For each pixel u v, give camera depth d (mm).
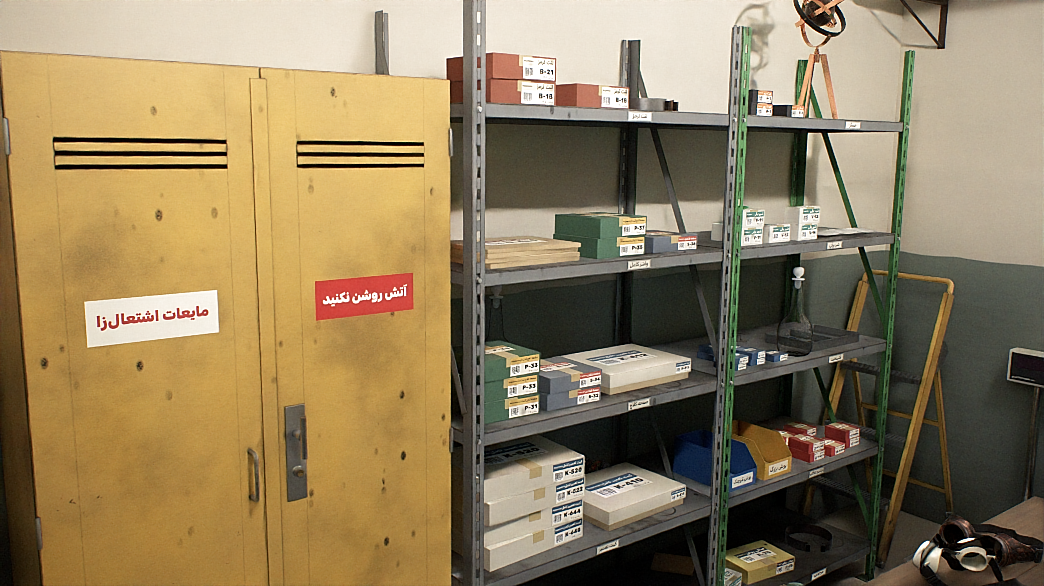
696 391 2634
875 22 3743
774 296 3567
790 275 3595
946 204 3782
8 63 1472
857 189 3826
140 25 1999
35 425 1569
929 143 3818
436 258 2035
